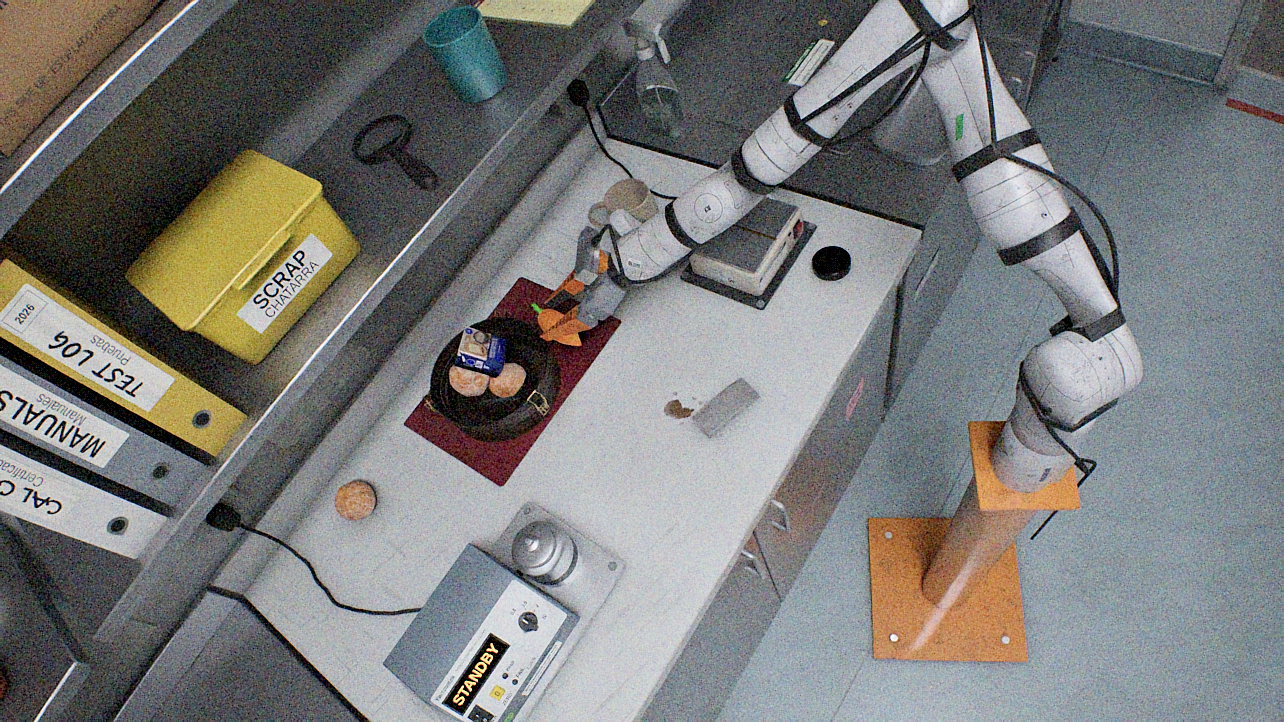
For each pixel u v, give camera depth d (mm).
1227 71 2166
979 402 1939
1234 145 2115
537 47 936
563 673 969
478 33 835
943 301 1907
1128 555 1650
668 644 954
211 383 782
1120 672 1533
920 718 1604
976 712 1578
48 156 476
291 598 1133
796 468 1226
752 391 1090
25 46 458
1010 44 1334
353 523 1174
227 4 539
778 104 1390
